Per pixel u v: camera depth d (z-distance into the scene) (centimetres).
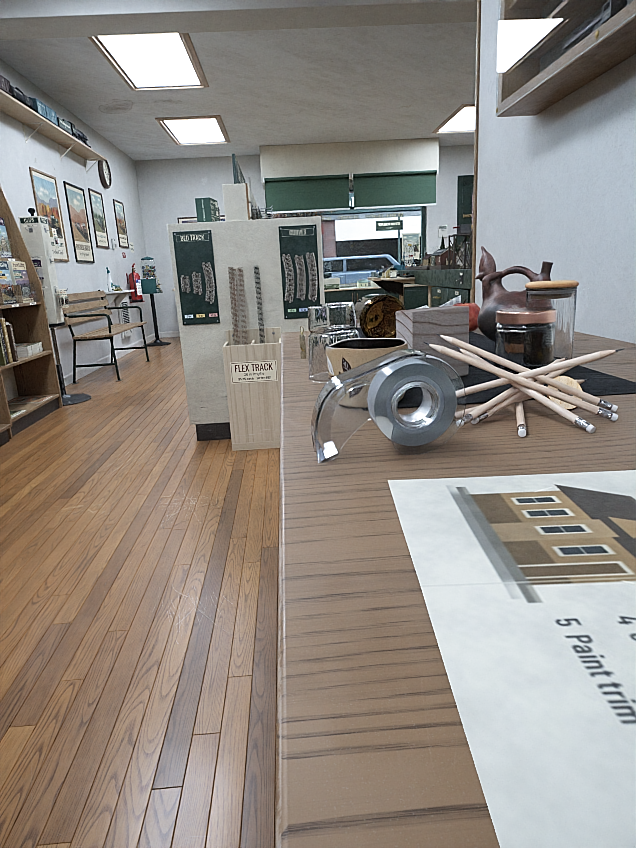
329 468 43.3
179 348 757.0
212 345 310.6
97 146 669.5
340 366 59.6
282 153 794.3
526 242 138.6
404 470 42.0
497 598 25.2
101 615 159.8
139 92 538.5
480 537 30.9
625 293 99.9
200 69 483.9
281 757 17.8
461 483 38.7
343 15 359.7
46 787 106.0
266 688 128.2
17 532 216.9
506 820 15.3
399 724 18.7
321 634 23.6
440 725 18.6
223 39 428.3
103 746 114.7
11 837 96.8
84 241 601.6
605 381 67.3
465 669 21.0
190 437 332.8
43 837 96.4
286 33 423.8
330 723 18.9
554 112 120.6
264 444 302.9
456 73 534.4
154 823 97.8
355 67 503.6
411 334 69.0
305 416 59.2
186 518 221.1
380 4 347.5
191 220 868.0
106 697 128.1
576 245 115.3
